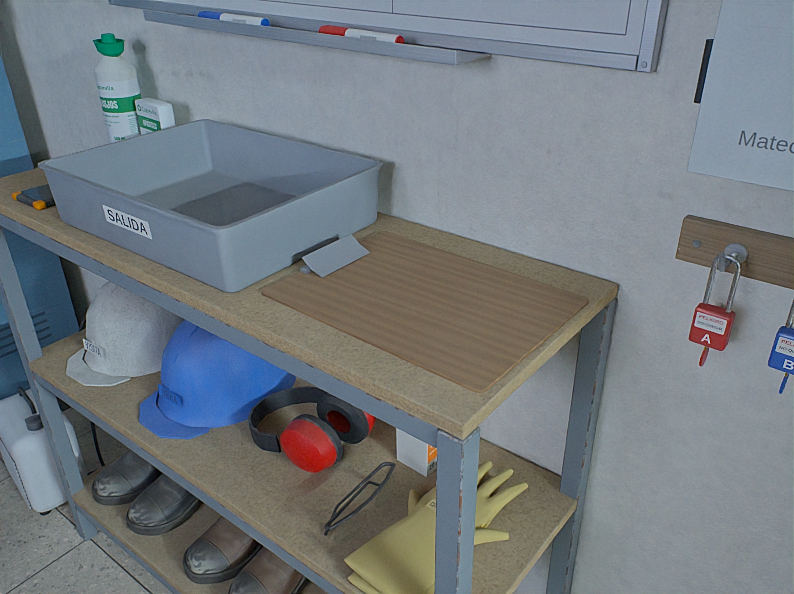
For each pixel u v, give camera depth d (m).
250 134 1.126
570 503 0.992
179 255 0.863
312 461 1.010
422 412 0.649
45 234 1.034
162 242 0.874
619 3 0.716
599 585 1.084
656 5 0.690
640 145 0.772
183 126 1.157
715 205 0.747
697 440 0.874
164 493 1.400
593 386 0.899
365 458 1.076
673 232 0.788
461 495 0.661
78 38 1.407
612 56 0.736
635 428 0.926
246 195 1.113
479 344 0.728
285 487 1.025
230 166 1.186
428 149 0.960
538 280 0.859
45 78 1.555
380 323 0.766
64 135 1.606
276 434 1.128
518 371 0.692
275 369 1.194
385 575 0.843
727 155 0.577
